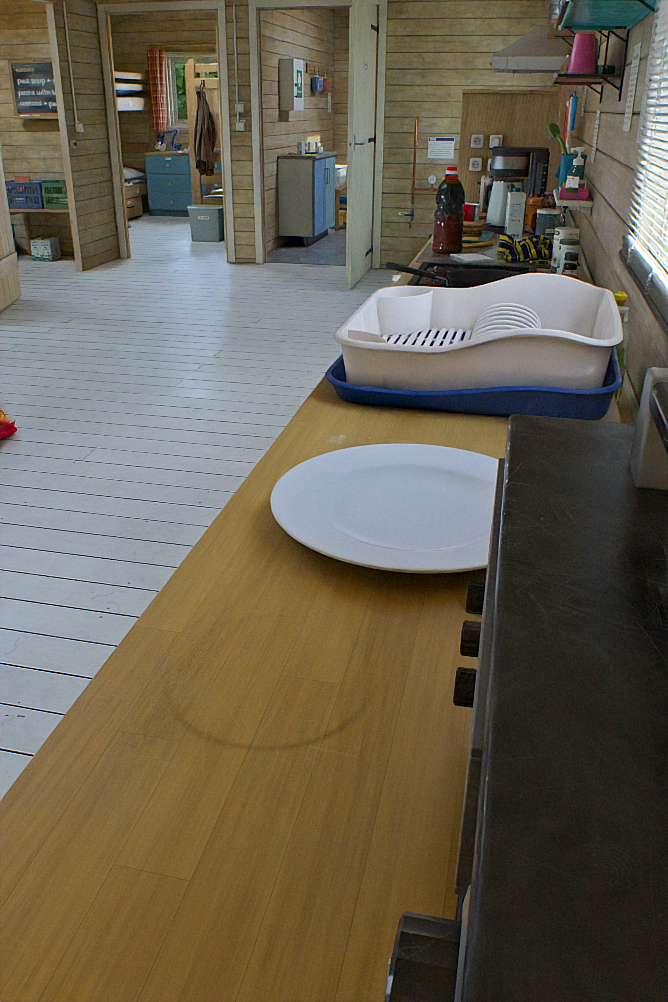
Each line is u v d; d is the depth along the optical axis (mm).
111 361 4415
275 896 406
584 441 372
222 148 6812
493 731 200
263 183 6904
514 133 4372
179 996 359
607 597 254
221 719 525
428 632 613
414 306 1315
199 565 701
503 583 262
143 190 10117
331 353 4564
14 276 5749
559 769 188
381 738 510
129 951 378
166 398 3857
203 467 3126
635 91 1850
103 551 2536
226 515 786
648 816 175
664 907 154
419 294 1359
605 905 155
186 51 9753
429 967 164
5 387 4007
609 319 1073
